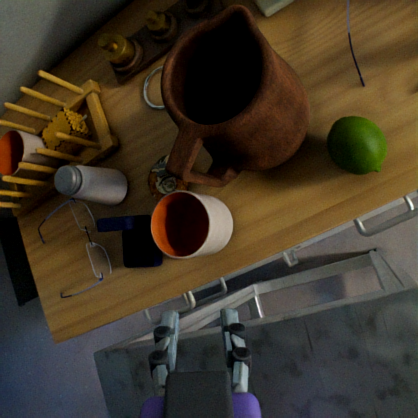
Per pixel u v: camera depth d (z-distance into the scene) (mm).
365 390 372
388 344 365
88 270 563
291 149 369
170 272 501
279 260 1300
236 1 472
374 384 369
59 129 544
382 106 393
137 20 542
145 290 517
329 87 418
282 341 414
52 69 618
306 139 429
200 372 169
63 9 517
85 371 1668
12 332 1904
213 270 474
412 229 1117
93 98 550
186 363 465
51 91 616
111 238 545
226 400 152
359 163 352
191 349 463
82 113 581
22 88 491
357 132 346
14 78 609
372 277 1165
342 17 412
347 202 407
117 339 1590
